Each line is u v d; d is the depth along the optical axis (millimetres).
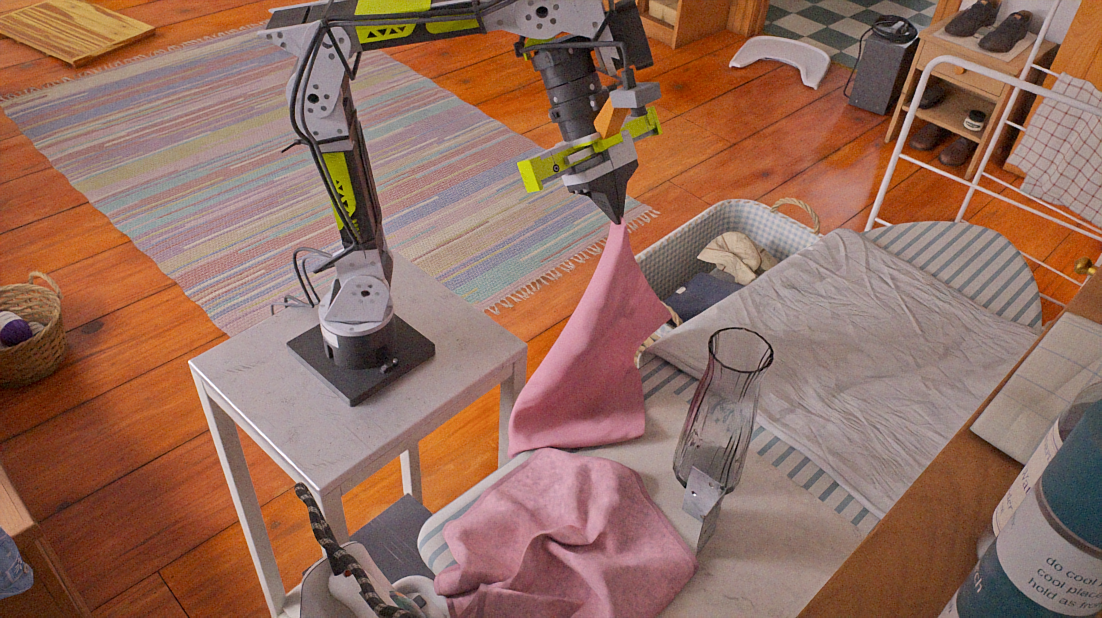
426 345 1129
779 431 1044
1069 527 374
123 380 2169
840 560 914
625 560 892
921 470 1012
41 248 2542
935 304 1252
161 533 1844
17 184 2780
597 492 941
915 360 1159
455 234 2714
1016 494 510
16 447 1989
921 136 3328
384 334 1074
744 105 3514
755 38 3975
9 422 2043
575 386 1060
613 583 842
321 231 2682
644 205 2912
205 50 3574
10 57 3438
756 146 3266
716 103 3511
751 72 3753
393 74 3511
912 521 574
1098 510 359
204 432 2063
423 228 2728
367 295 1028
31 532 1288
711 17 3953
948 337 1199
